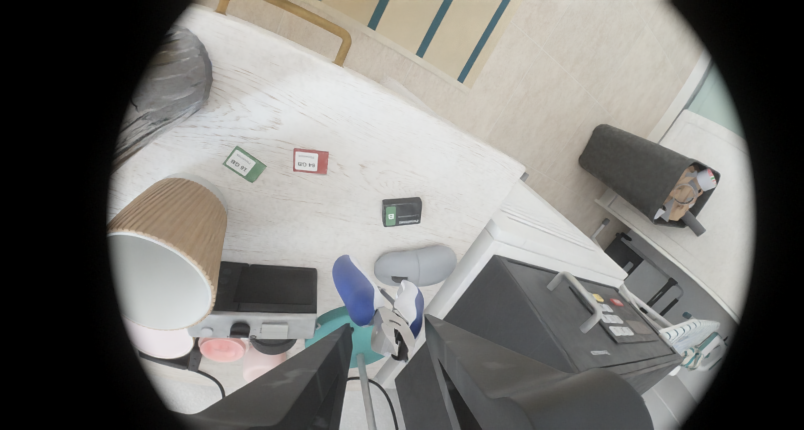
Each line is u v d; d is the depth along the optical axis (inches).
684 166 35.69
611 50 43.01
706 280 41.80
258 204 10.86
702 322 31.52
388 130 10.80
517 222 19.47
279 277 12.10
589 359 12.47
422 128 11.16
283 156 10.13
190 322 7.78
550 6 36.45
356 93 9.69
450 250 14.44
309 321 11.14
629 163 44.01
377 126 10.58
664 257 67.36
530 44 39.00
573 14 37.92
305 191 11.18
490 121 44.41
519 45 38.66
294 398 2.16
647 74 47.83
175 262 9.32
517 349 13.74
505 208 22.13
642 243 72.99
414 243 14.56
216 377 16.15
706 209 44.51
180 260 9.47
